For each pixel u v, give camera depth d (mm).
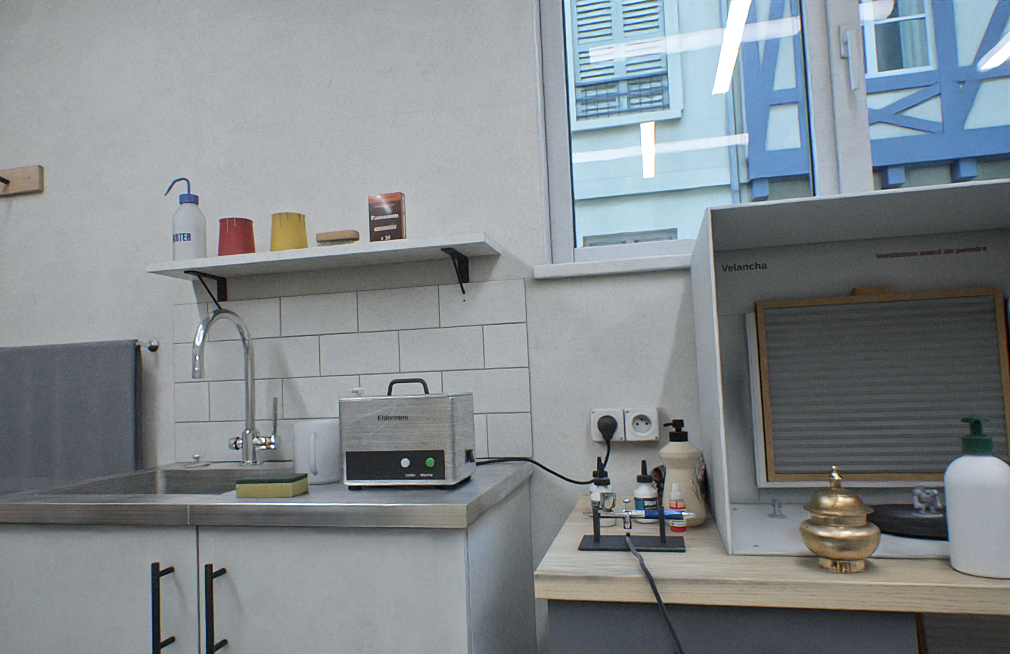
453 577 1008
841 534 841
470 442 1220
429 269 1611
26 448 1773
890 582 813
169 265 1594
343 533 1052
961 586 794
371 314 1634
